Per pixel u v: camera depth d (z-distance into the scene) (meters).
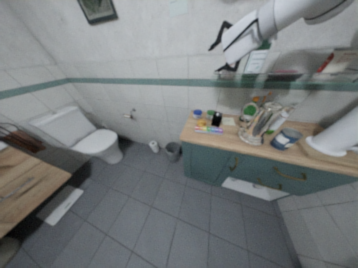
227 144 0.528
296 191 0.607
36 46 0.880
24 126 0.883
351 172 0.381
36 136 0.955
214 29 0.486
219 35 0.327
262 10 0.225
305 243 0.646
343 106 0.522
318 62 0.447
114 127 1.564
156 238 0.787
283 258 0.676
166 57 0.631
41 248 0.785
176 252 0.726
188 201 0.966
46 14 0.697
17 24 0.782
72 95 1.155
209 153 0.638
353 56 0.351
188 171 0.944
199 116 0.722
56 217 0.916
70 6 0.616
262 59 0.433
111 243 0.782
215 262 0.682
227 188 1.032
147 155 1.431
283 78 0.435
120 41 0.663
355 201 0.477
